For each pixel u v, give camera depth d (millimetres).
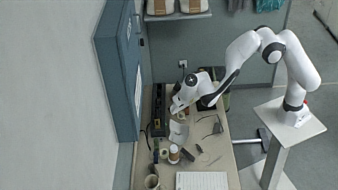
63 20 654
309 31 3868
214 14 2551
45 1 566
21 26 473
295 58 1375
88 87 819
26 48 486
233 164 1498
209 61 2867
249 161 2413
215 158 1532
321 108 2811
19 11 469
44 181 531
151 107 1768
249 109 2861
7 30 433
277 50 1267
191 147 1596
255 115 2796
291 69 1443
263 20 2596
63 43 648
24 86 475
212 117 1754
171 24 2606
